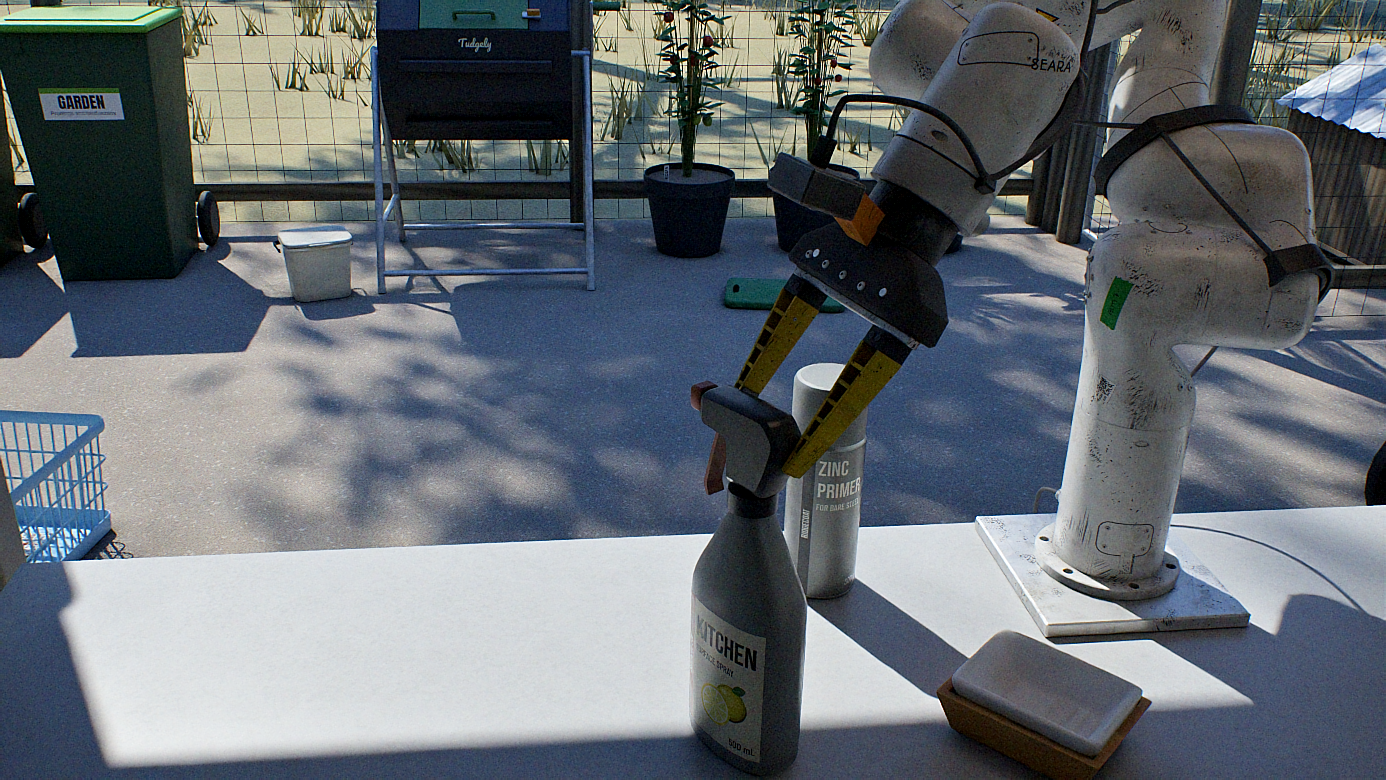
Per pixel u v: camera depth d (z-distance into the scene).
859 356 0.738
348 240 3.878
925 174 0.726
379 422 3.095
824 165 0.719
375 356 3.501
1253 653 0.984
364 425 3.077
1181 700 0.926
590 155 4.054
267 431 3.033
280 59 8.593
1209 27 1.037
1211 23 1.037
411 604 1.023
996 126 0.721
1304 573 1.098
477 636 0.983
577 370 3.436
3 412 2.512
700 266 4.340
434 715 0.892
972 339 3.725
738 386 0.815
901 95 0.819
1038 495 1.210
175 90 4.073
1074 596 1.030
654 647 0.974
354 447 2.962
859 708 0.909
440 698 0.910
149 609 1.009
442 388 3.300
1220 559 1.117
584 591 1.047
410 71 3.734
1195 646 0.991
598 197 4.705
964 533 1.151
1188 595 1.035
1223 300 0.923
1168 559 1.070
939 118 0.702
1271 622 1.025
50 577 1.050
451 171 5.649
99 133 3.843
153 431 3.020
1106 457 0.999
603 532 2.612
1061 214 4.679
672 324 3.792
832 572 1.030
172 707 0.894
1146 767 0.856
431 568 1.076
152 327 3.677
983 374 3.470
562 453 2.955
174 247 4.083
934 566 1.096
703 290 4.098
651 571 1.079
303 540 2.556
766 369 0.812
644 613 1.018
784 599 0.784
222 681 0.923
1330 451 3.052
